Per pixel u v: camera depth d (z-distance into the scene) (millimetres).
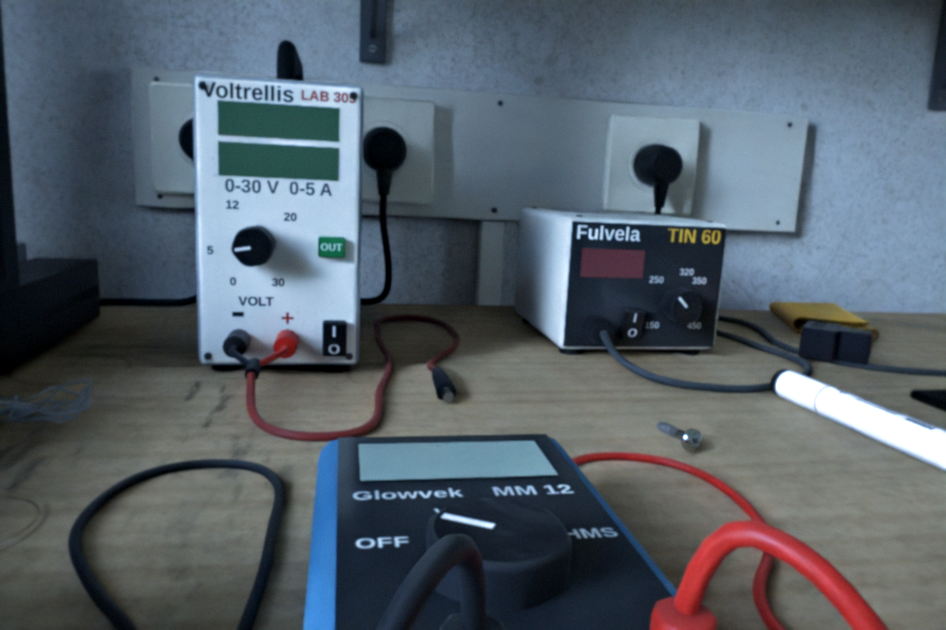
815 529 238
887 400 396
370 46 594
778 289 715
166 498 237
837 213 711
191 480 251
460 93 605
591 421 336
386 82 608
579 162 636
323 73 597
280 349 365
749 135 660
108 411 316
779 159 670
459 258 650
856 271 727
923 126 709
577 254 444
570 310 451
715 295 467
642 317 454
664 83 652
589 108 628
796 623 185
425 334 505
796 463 296
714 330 473
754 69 665
